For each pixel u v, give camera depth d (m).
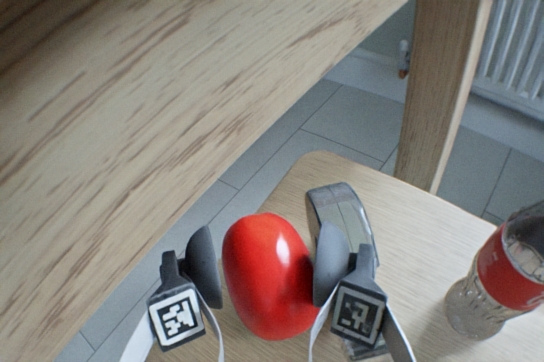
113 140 0.076
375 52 0.887
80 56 0.058
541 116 0.607
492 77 0.631
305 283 0.151
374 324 0.114
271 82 0.106
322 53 0.117
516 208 0.704
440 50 0.256
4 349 0.080
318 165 0.342
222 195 0.962
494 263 0.155
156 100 0.078
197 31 0.075
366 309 0.115
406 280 0.263
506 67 0.589
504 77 0.611
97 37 0.059
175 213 0.106
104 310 0.887
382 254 0.279
